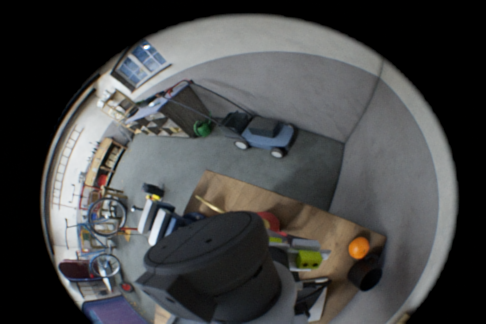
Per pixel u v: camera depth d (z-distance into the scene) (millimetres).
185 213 436
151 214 310
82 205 1689
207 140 1642
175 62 518
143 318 1273
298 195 1205
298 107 1007
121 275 1663
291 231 343
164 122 1500
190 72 742
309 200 1169
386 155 357
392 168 307
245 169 1395
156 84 909
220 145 1559
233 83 909
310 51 258
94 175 1839
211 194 426
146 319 1249
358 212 545
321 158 1221
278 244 155
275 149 1205
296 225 343
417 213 135
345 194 830
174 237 59
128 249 1669
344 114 781
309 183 1202
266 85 841
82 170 1491
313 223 332
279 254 140
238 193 404
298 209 351
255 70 662
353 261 271
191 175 1561
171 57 408
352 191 717
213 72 752
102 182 2210
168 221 296
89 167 1732
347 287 249
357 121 757
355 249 247
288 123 1243
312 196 1169
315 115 1011
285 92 861
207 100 1314
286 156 1318
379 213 353
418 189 142
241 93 1059
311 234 327
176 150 1771
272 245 155
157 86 964
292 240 196
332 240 307
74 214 1372
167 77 789
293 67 508
